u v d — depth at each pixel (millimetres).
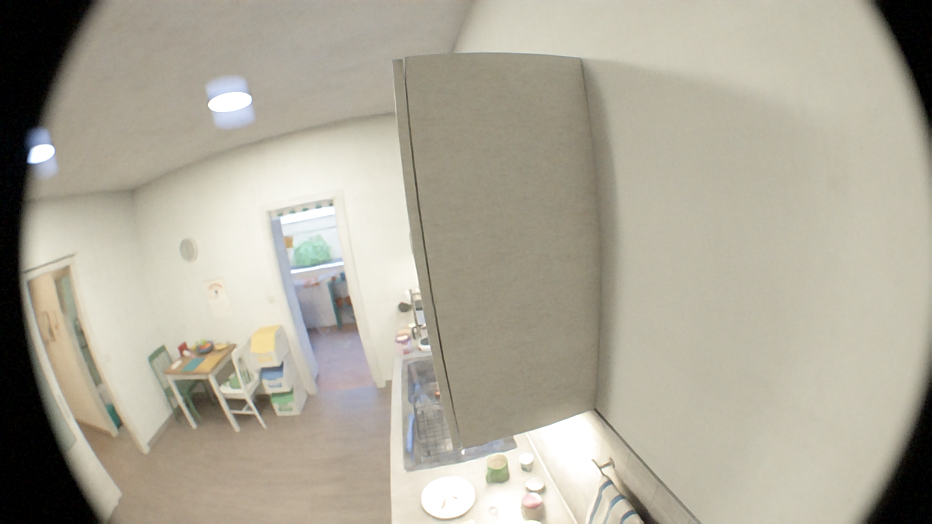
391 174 2817
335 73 1529
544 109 484
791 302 200
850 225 127
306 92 1684
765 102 191
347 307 4784
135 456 1284
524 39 681
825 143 138
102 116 595
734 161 251
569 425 779
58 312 945
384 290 3002
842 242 138
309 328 4880
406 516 849
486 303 523
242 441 2099
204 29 626
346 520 1490
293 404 2597
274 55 1077
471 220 492
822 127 137
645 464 446
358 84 1806
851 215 125
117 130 820
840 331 139
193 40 645
